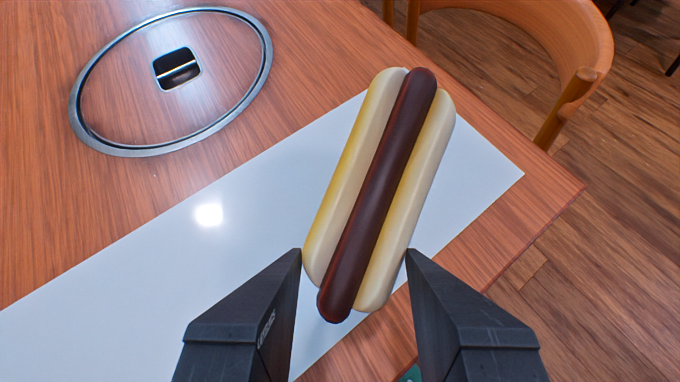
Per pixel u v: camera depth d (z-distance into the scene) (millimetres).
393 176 191
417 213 191
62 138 516
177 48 636
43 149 505
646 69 1615
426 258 167
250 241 400
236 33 655
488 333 97
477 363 93
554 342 978
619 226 1170
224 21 682
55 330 354
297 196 432
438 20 1942
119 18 709
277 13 686
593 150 1360
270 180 449
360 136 192
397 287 360
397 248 182
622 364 939
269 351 115
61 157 494
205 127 514
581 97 504
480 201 414
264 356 108
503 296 1058
